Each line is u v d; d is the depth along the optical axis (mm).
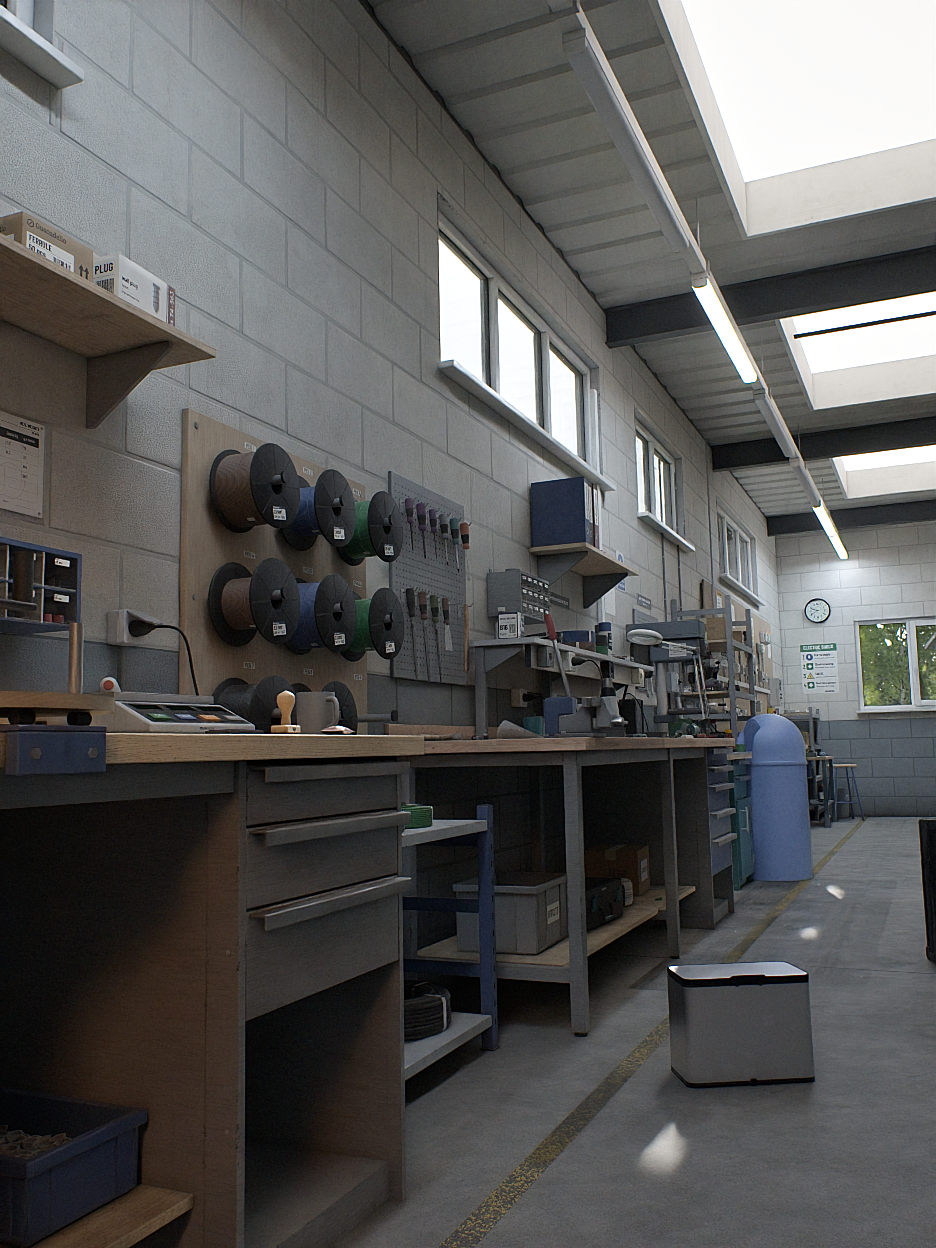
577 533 4862
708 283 5071
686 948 4538
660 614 7244
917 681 12252
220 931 1651
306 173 3310
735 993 2720
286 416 3114
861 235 5563
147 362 2297
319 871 1859
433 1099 2644
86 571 2329
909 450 10807
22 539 2170
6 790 1262
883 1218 1932
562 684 5243
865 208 5309
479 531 4402
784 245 5656
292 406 3143
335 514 3014
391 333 3779
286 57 3247
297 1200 1897
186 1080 1651
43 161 2294
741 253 5738
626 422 6757
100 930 1749
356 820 1921
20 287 2006
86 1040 1738
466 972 3135
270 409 3036
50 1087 1758
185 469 2639
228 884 1654
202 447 2696
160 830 1720
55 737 1244
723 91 4801
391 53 3933
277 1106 2182
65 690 2250
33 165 2267
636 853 4756
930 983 3790
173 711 2089
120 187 2516
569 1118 2486
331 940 1879
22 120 2247
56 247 2023
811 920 5186
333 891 1897
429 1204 2032
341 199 3509
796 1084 2701
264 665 2880
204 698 2245
